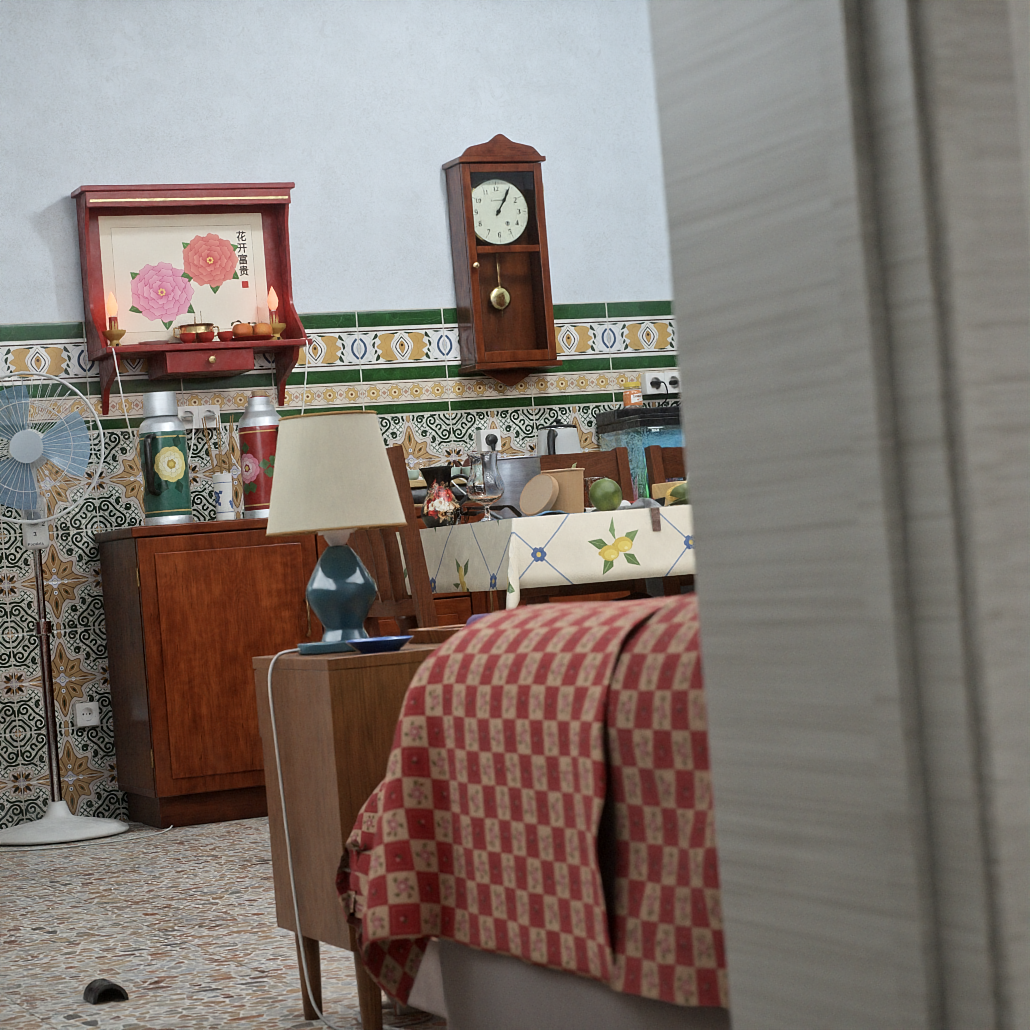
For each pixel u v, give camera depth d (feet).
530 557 16.717
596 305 25.550
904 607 4.297
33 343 23.163
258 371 24.042
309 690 11.423
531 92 25.405
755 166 4.700
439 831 7.784
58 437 22.112
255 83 24.206
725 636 4.939
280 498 11.822
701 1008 6.256
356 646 11.373
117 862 19.721
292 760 11.728
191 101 23.933
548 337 24.828
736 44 4.735
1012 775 4.152
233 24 24.144
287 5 24.380
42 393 23.175
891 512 4.296
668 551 17.142
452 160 24.640
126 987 13.465
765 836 4.842
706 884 6.025
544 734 7.015
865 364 4.314
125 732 22.860
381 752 11.245
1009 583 4.164
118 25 23.676
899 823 4.312
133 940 15.255
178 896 17.250
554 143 25.481
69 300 23.352
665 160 5.038
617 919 6.558
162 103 23.815
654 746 6.337
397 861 7.716
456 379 24.877
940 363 4.181
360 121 24.630
